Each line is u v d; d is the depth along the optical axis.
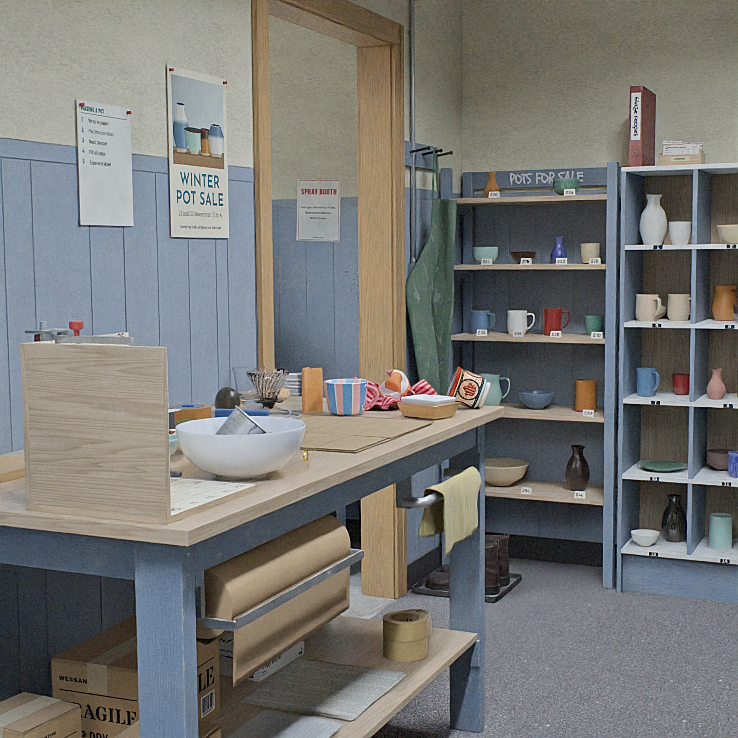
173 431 2.426
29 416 1.886
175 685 1.843
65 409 1.855
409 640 2.923
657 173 4.436
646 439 4.696
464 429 2.856
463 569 3.143
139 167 2.865
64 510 1.874
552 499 4.576
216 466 2.098
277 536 2.106
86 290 2.694
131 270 2.848
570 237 4.760
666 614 4.187
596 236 4.716
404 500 2.719
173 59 2.981
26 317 2.513
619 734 3.153
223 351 3.245
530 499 4.614
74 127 2.637
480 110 4.867
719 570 4.326
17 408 2.497
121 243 2.809
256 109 3.341
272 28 5.229
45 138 2.550
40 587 2.582
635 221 4.487
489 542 4.530
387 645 2.943
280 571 2.074
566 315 4.796
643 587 4.449
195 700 1.866
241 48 3.281
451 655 2.967
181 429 2.200
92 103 2.683
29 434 1.890
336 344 5.240
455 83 4.822
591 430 4.797
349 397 2.952
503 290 4.897
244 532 1.999
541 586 4.550
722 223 4.500
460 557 3.143
